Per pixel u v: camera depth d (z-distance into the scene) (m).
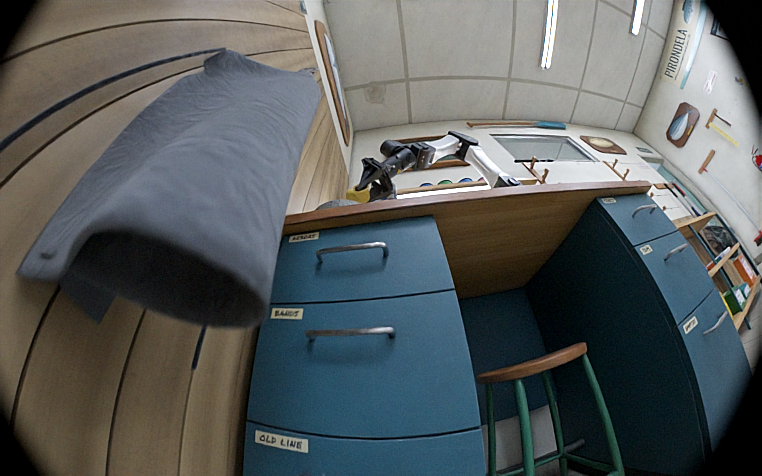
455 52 1.520
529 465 0.180
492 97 1.846
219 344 0.246
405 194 1.102
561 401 0.439
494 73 1.630
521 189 0.391
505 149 1.612
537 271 0.682
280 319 0.328
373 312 0.314
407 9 1.230
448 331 0.274
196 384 0.182
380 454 0.180
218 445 0.168
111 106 0.099
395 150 0.603
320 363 0.273
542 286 0.648
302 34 0.701
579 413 0.339
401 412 0.213
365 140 2.020
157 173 0.052
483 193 0.401
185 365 0.177
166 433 0.110
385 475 0.160
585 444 0.260
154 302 0.085
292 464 0.175
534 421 0.454
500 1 1.029
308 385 0.252
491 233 0.486
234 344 0.278
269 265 0.084
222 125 0.093
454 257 0.565
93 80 0.068
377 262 0.374
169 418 0.124
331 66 1.211
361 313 0.316
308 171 0.735
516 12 1.072
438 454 0.168
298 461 0.178
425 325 0.287
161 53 0.142
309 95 0.293
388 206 0.420
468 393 0.212
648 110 1.218
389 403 0.224
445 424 0.192
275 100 0.166
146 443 0.082
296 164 0.163
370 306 0.322
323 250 0.367
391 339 0.282
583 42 1.060
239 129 0.098
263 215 0.085
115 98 0.101
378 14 1.277
